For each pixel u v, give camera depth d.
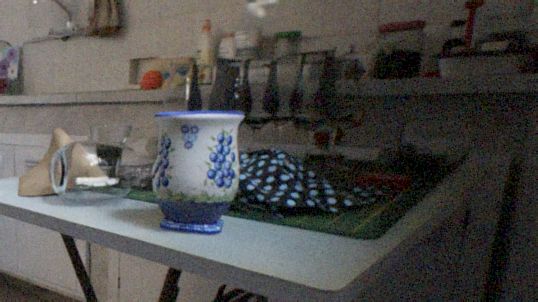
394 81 0.953
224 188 0.448
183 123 0.444
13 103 1.775
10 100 1.784
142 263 1.497
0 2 2.592
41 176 0.738
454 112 0.925
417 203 0.569
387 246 0.417
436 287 0.975
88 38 2.209
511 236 0.809
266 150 0.643
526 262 0.621
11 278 2.161
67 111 1.646
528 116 0.855
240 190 0.579
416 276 0.996
